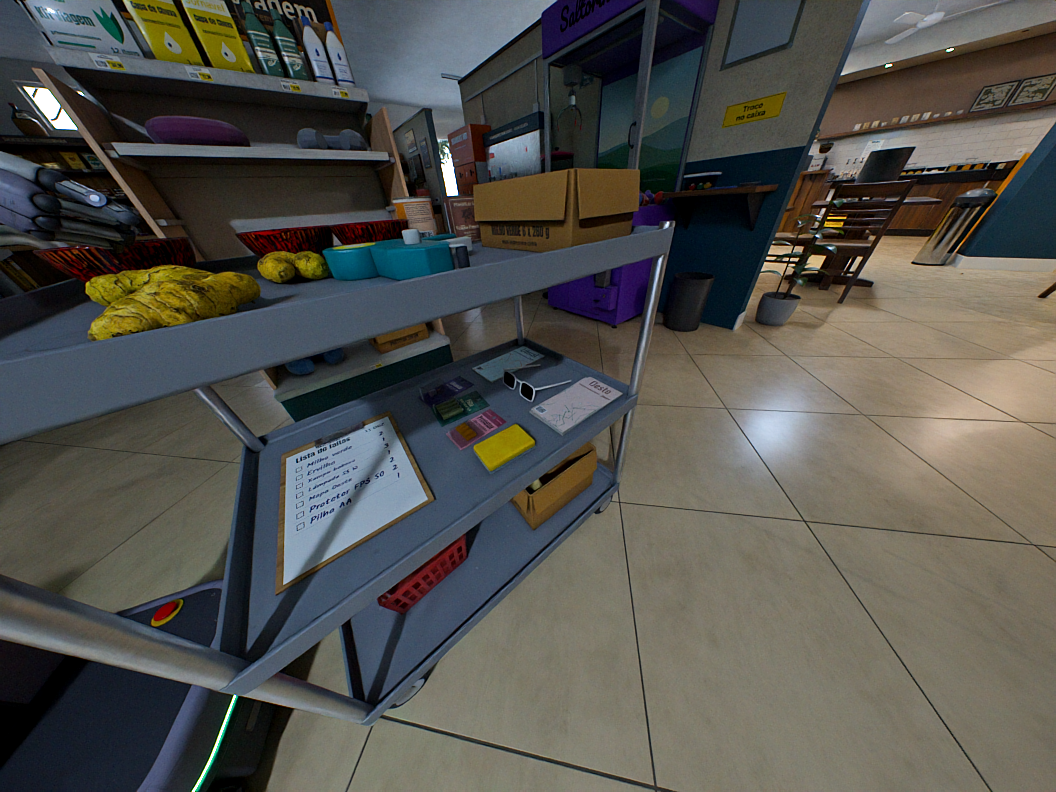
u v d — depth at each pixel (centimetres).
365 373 149.1
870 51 444.4
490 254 47.4
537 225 43.8
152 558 92.7
